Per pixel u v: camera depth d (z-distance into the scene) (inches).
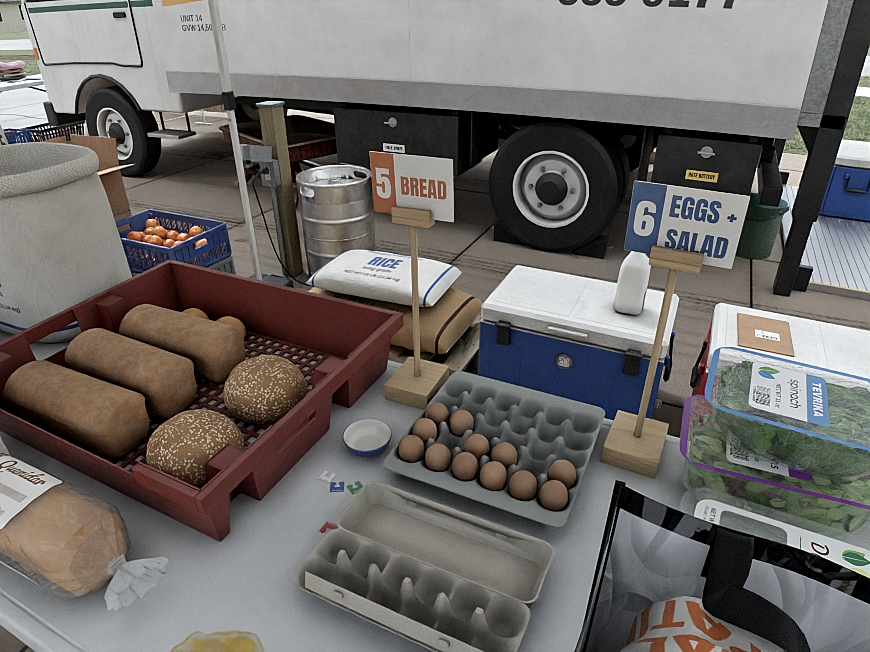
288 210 124.11
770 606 13.33
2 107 373.22
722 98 109.07
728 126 110.63
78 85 197.75
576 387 82.06
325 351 49.69
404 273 93.45
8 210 44.83
